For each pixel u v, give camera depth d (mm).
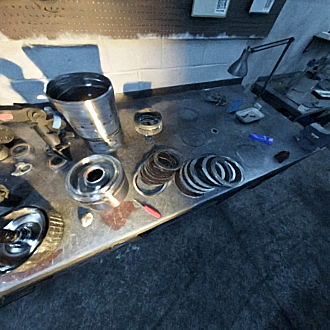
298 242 1452
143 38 837
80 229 573
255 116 1160
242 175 794
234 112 1182
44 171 710
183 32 895
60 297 1064
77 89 650
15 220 523
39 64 768
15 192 636
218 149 913
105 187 505
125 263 1220
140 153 834
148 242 1329
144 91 1136
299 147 998
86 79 639
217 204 1563
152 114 800
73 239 551
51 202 625
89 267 1182
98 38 757
